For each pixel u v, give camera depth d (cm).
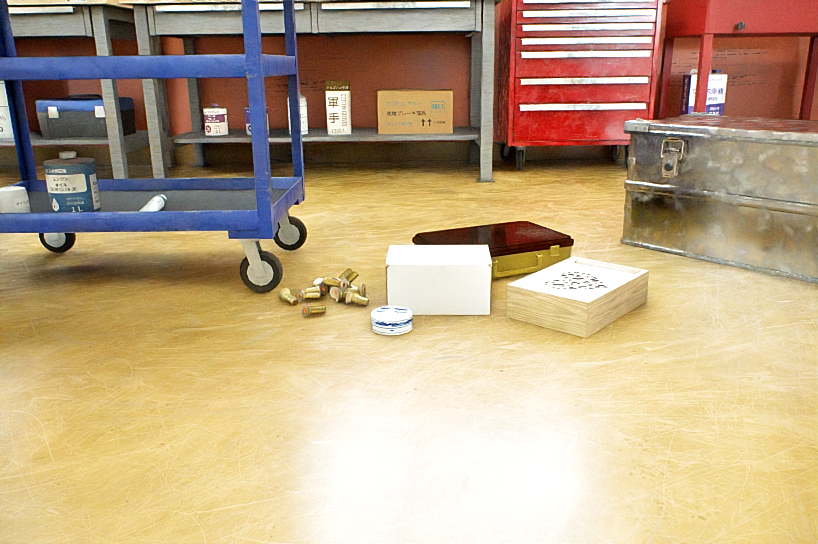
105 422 104.0
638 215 196.6
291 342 133.2
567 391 112.0
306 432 100.5
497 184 303.8
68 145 377.0
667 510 82.0
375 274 175.7
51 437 100.0
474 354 126.6
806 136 158.8
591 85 321.3
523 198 271.7
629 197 197.7
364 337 135.2
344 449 95.9
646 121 192.1
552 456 93.5
